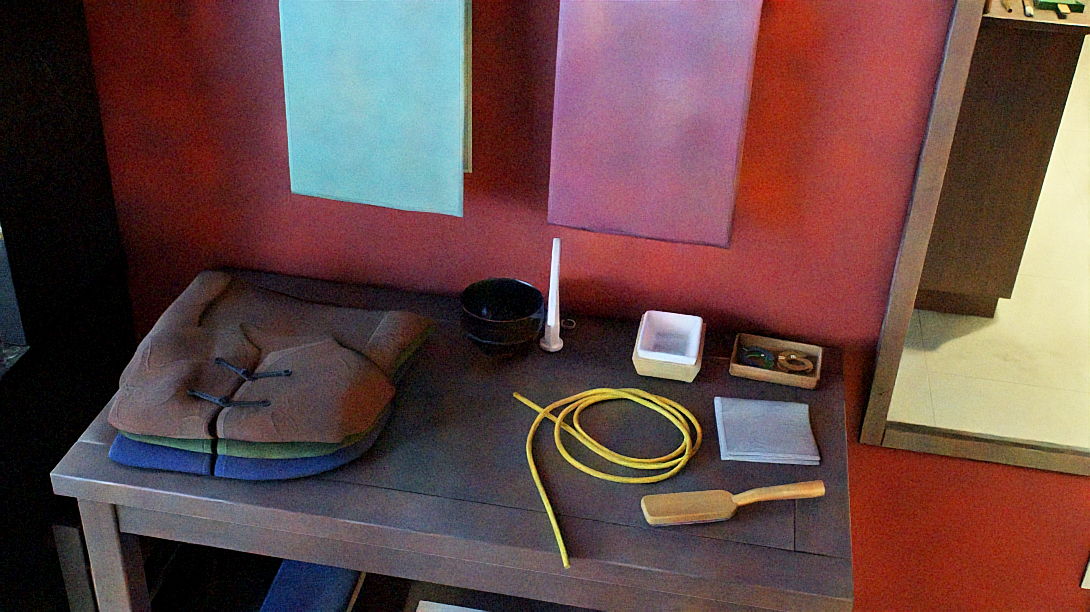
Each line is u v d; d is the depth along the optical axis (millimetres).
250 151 1894
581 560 1466
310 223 1942
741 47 1568
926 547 2053
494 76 1759
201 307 1756
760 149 1743
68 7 1772
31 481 1841
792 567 1465
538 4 1693
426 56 1651
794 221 1791
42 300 1806
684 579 1452
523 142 1804
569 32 1596
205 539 1597
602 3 1563
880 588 2116
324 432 1521
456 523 1506
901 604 2126
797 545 1498
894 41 1631
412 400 1717
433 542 1494
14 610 1841
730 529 1518
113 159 1947
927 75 1647
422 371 1777
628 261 1875
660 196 1691
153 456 1561
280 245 1974
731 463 1628
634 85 1618
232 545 1594
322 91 1700
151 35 1823
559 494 1560
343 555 1567
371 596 2106
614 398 1737
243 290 1822
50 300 1828
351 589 2011
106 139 1930
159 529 1603
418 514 1517
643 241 1852
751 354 1838
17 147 1691
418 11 1618
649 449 1646
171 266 2034
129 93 1880
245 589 2107
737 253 1834
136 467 1570
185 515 1581
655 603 1513
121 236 2021
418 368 1783
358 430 1549
